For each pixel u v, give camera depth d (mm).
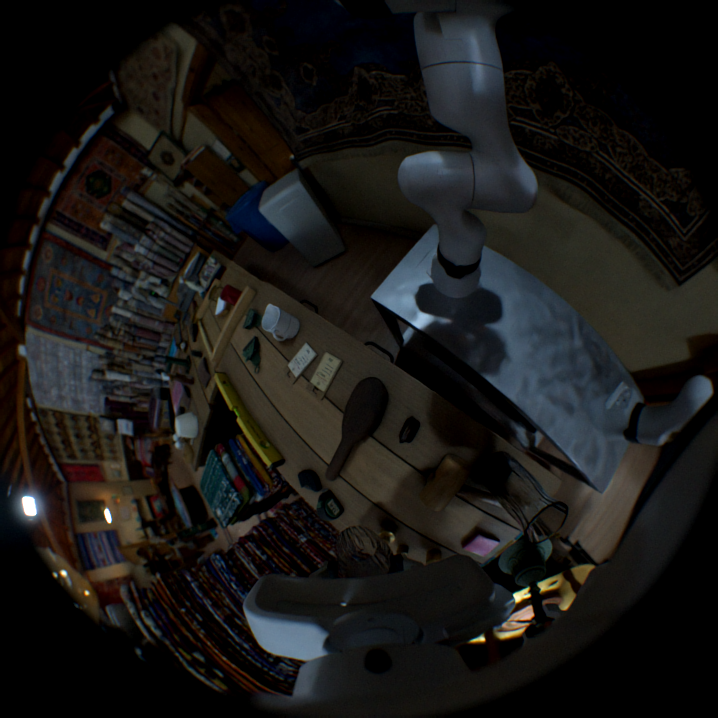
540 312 368
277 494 810
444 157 149
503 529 195
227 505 571
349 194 1254
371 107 357
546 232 505
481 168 134
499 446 266
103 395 1159
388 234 1518
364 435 331
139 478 2087
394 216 1273
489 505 234
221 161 1064
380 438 359
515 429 741
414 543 260
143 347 1696
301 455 412
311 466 395
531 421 343
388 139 537
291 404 454
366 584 66
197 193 1603
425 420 336
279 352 509
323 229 1288
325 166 989
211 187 1237
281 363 496
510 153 89
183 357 999
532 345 366
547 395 320
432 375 1137
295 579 67
